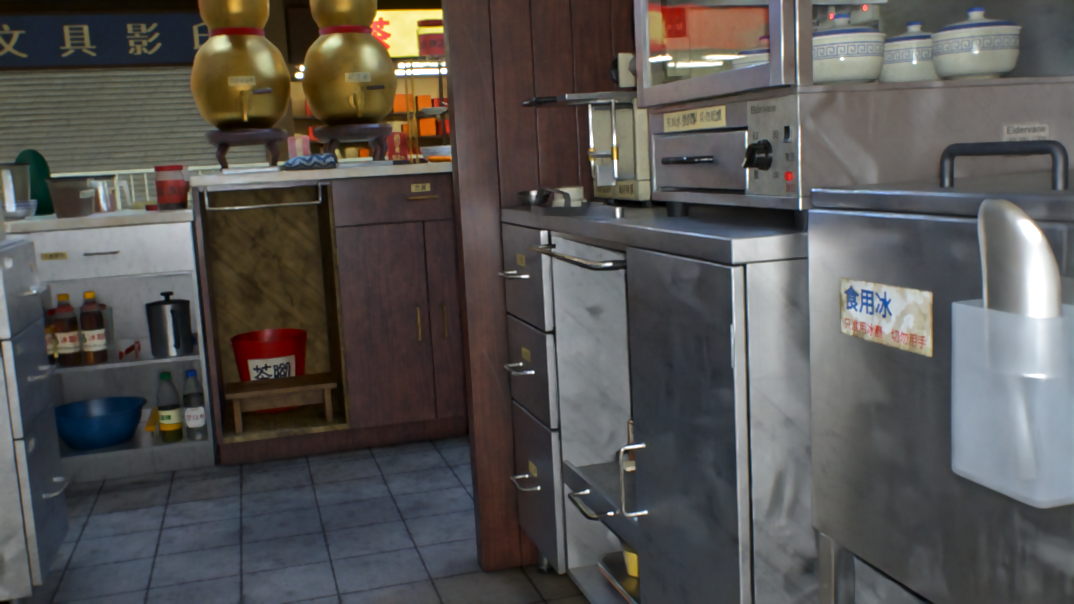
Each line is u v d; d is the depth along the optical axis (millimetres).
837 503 1113
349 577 2256
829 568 1151
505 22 2110
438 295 3235
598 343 1916
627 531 1605
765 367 1164
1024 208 810
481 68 2108
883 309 999
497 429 2212
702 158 1360
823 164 1163
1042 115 1237
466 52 2095
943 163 962
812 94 1148
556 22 2140
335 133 3362
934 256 918
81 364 3044
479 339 2176
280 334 3606
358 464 3109
